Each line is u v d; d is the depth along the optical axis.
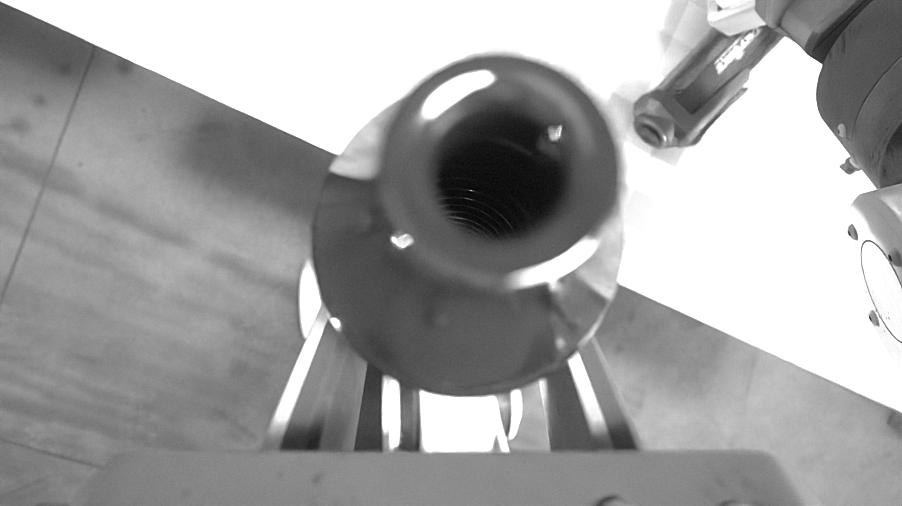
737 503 0.055
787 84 0.428
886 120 0.163
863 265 0.155
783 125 0.434
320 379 0.086
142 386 1.152
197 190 1.102
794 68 0.426
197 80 0.353
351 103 0.371
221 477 0.058
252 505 0.055
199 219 1.112
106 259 1.094
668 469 0.059
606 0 0.390
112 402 1.147
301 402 0.081
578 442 0.083
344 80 0.368
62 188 1.057
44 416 1.127
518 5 0.380
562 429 0.094
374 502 0.055
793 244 0.455
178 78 0.351
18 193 1.045
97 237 1.084
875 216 0.132
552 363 0.056
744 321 0.462
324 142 0.374
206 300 1.144
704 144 0.424
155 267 1.114
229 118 1.088
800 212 0.451
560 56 0.391
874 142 0.169
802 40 0.219
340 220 0.052
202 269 1.131
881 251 0.135
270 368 1.195
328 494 0.056
